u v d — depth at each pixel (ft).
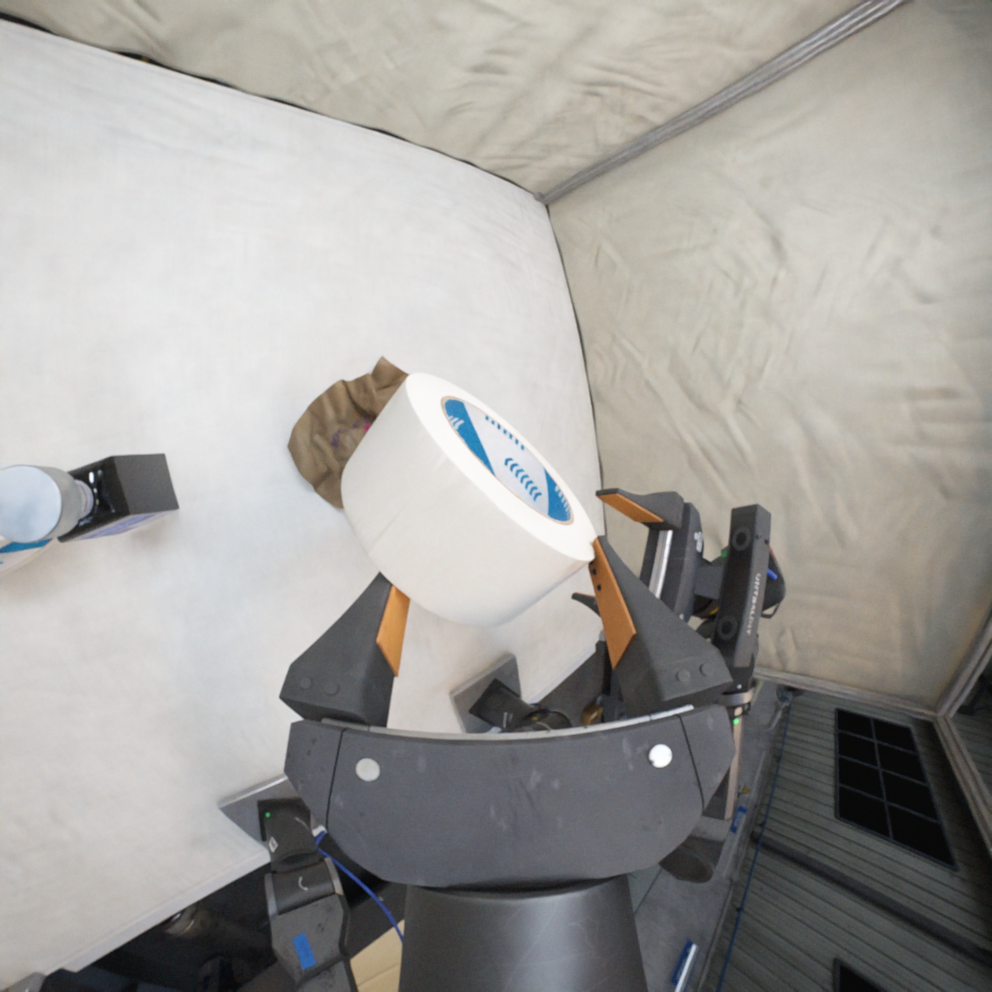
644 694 0.260
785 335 1.063
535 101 0.850
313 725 0.192
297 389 0.991
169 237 0.533
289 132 0.667
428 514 0.328
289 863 0.604
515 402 1.684
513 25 0.480
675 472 1.841
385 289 1.152
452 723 1.542
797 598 1.304
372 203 1.012
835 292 0.781
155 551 0.675
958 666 0.562
